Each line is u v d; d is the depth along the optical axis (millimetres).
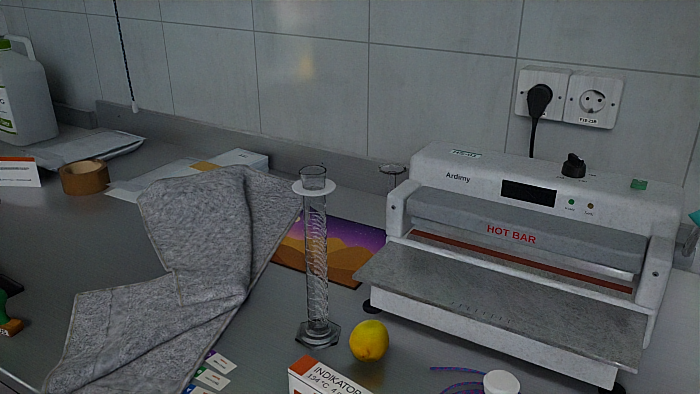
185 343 771
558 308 736
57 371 695
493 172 853
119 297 871
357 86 1177
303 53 1218
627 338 681
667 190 787
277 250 1004
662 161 925
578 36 921
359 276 805
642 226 761
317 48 1194
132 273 940
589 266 760
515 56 986
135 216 1131
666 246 724
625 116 929
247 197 1200
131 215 1135
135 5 1433
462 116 1079
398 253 863
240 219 1066
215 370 731
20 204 1181
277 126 1334
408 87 1116
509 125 1038
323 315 766
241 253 959
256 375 722
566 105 933
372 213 1142
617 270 742
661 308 851
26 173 1252
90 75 1638
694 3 824
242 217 1072
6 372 729
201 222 1083
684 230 920
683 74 864
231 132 1383
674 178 925
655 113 904
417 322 821
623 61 900
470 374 723
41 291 893
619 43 894
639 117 918
